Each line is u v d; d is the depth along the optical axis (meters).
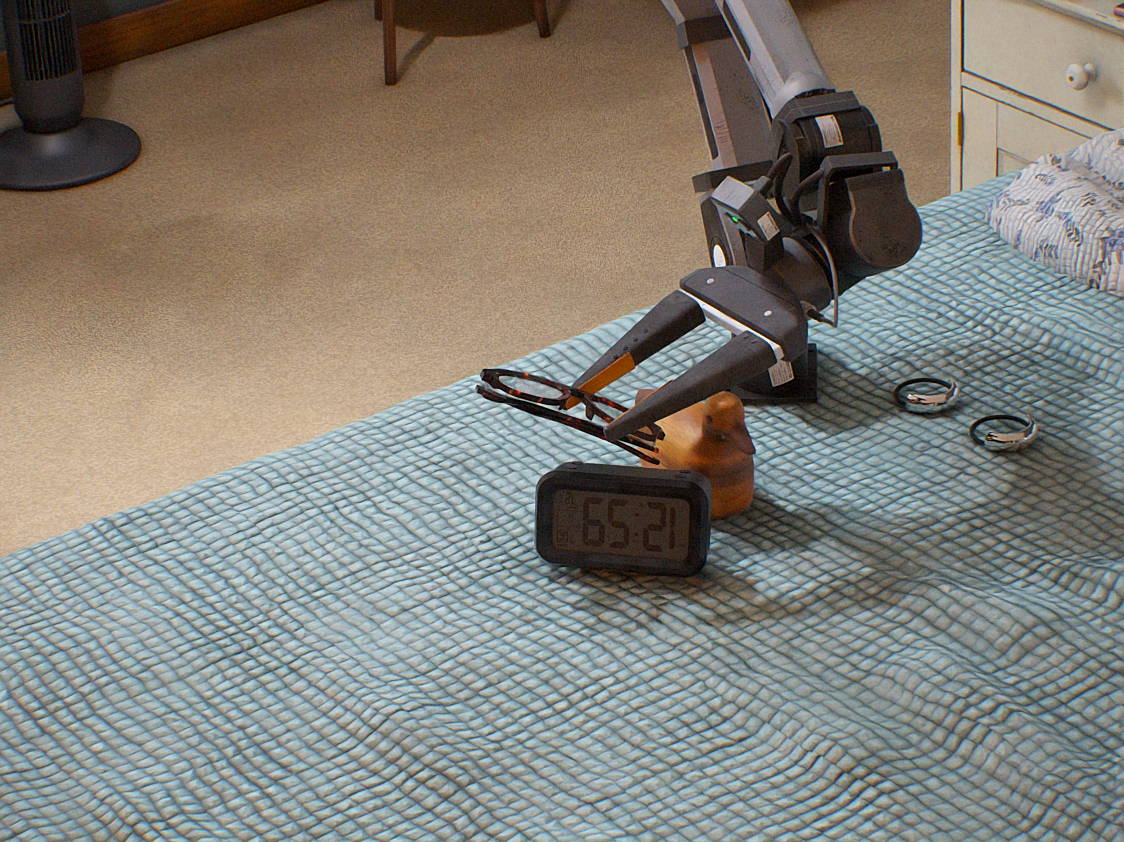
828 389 2.474
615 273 4.200
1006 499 2.300
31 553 2.307
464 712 2.079
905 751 2.001
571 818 1.955
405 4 5.227
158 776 2.023
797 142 2.222
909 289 2.634
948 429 2.402
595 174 4.513
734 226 2.226
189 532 2.326
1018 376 2.482
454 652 2.145
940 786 1.965
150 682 2.132
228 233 4.393
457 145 4.642
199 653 2.162
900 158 4.513
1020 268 2.666
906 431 2.404
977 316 2.577
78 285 4.261
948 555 2.233
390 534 2.305
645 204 4.405
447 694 2.100
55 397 3.952
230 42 5.108
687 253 4.247
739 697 2.071
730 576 2.219
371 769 2.024
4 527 3.648
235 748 2.052
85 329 4.131
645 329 2.248
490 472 2.379
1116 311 2.578
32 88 4.571
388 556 2.275
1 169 4.609
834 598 2.182
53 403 3.937
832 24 5.035
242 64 5.010
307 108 4.814
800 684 2.074
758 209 2.182
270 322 4.119
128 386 3.969
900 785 1.961
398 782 2.009
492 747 2.037
